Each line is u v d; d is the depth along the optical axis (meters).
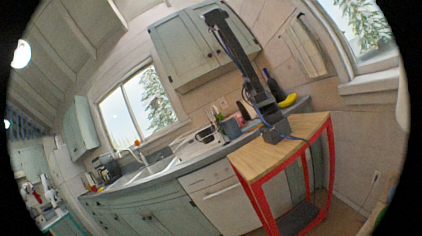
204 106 1.364
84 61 1.347
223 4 1.017
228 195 0.760
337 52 0.312
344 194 0.385
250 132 0.759
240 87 1.356
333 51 0.337
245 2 0.773
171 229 0.791
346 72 0.313
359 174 0.254
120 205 0.787
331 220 0.317
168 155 1.355
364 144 0.247
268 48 0.959
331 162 0.389
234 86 1.355
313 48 0.437
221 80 1.355
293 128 0.494
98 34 1.177
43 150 0.678
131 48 1.361
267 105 0.513
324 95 0.584
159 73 1.345
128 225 0.794
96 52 1.373
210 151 0.801
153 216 0.782
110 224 0.804
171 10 1.343
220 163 0.750
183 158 0.920
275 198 0.756
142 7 1.259
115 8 0.962
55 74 0.914
